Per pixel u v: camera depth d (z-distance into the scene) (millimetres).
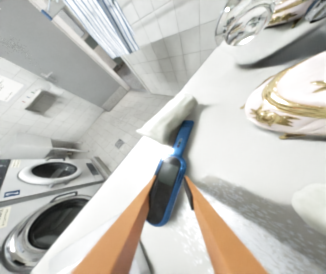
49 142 1462
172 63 878
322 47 120
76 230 163
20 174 742
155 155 159
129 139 1455
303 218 73
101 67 1566
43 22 1018
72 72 1377
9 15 889
